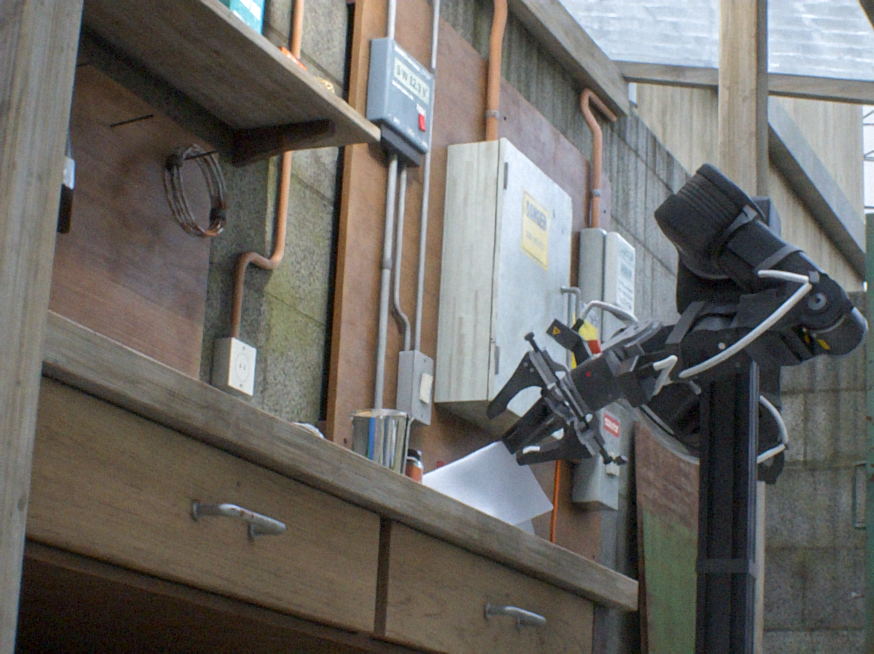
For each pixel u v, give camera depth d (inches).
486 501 96.41
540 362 88.62
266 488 71.07
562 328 97.32
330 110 113.19
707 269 89.91
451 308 138.91
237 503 69.08
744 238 87.31
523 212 143.01
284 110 113.53
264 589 70.41
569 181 165.74
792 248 85.85
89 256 100.66
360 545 77.70
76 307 99.28
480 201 140.31
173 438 65.49
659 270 191.88
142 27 102.88
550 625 96.05
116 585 64.06
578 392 88.25
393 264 132.84
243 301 116.70
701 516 91.76
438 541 84.55
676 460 190.99
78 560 61.13
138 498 63.26
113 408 62.30
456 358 137.68
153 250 106.38
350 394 125.67
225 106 113.35
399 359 132.47
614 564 174.36
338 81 130.17
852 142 309.45
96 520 60.97
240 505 69.27
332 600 75.19
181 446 65.92
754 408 93.73
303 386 122.94
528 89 162.32
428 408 133.27
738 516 91.58
